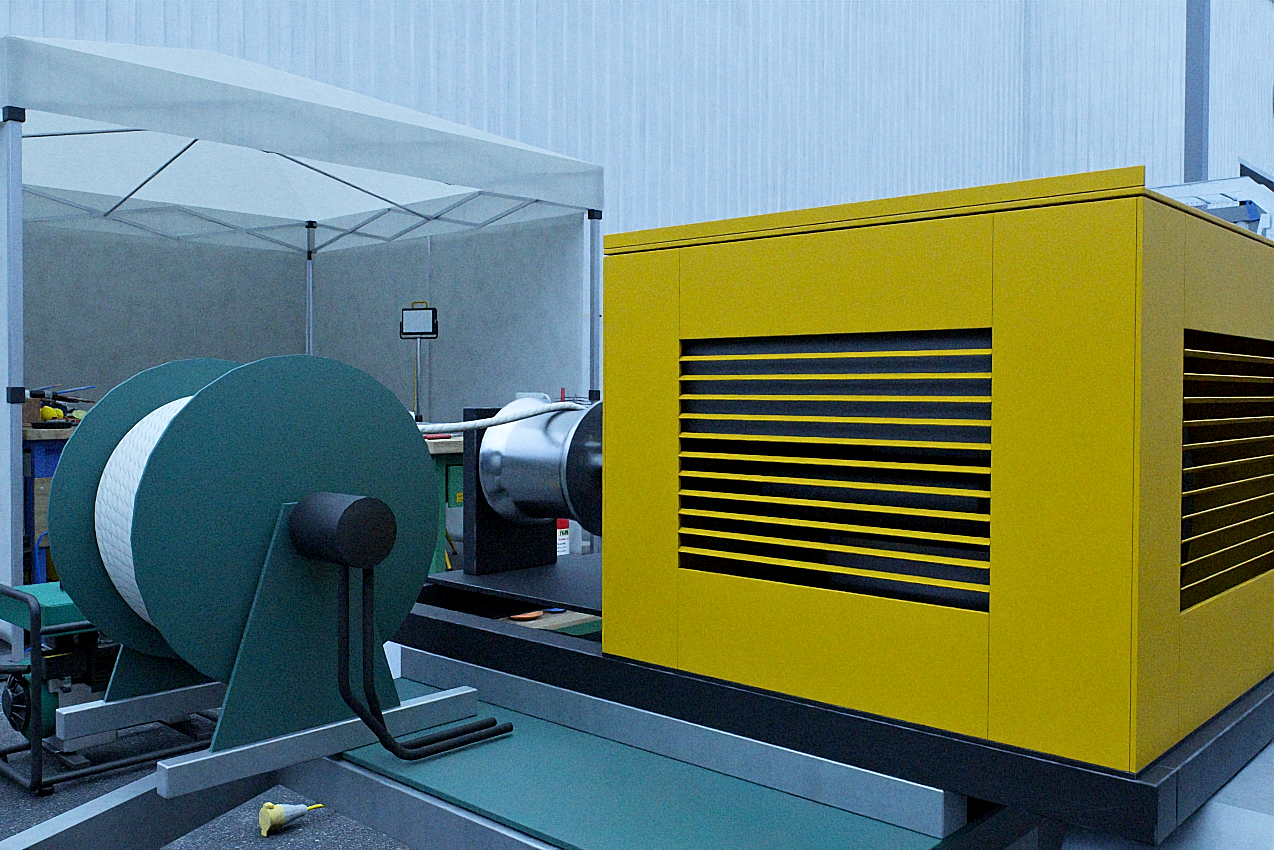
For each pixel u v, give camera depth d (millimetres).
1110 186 1066
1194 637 1189
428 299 7217
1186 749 1149
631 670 1504
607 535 1532
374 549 1374
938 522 1279
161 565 1327
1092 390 1080
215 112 4530
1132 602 1057
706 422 1435
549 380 6438
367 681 1393
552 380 6420
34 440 4276
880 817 1246
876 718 1248
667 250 1451
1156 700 1099
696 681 1426
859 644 1261
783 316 1327
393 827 1387
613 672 1527
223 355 7713
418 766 1424
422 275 7258
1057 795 1109
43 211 6892
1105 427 1072
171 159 6449
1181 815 1100
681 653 1443
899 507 1232
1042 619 1117
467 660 1744
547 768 1418
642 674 1490
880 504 1327
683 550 1439
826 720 1293
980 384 1180
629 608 1505
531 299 6535
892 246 1227
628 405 1502
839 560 1523
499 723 1609
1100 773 1080
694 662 1428
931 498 1282
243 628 1406
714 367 1425
